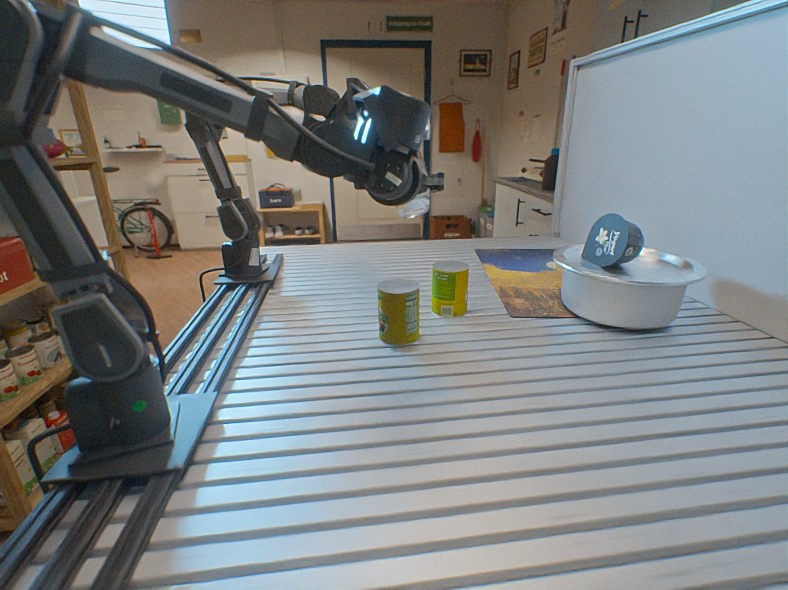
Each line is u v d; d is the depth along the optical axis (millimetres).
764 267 749
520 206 2520
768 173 733
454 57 4214
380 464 465
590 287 762
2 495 1244
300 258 1248
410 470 454
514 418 535
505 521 392
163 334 2566
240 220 951
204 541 382
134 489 434
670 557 369
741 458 465
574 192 1363
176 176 4134
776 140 716
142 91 366
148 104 4113
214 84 382
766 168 736
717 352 696
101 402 432
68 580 335
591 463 461
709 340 730
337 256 1264
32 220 361
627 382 610
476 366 656
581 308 791
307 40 4045
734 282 810
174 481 432
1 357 1370
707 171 857
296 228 4460
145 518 376
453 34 4141
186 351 717
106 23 331
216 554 364
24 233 363
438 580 342
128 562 339
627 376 625
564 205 1430
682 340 731
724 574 342
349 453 479
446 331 774
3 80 312
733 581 338
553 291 957
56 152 1479
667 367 649
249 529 387
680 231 936
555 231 1480
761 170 745
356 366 660
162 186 4392
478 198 4742
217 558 360
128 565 339
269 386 609
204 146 922
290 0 3896
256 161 4390
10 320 1546
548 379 626
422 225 4807
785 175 705
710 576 341
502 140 4448
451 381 617
